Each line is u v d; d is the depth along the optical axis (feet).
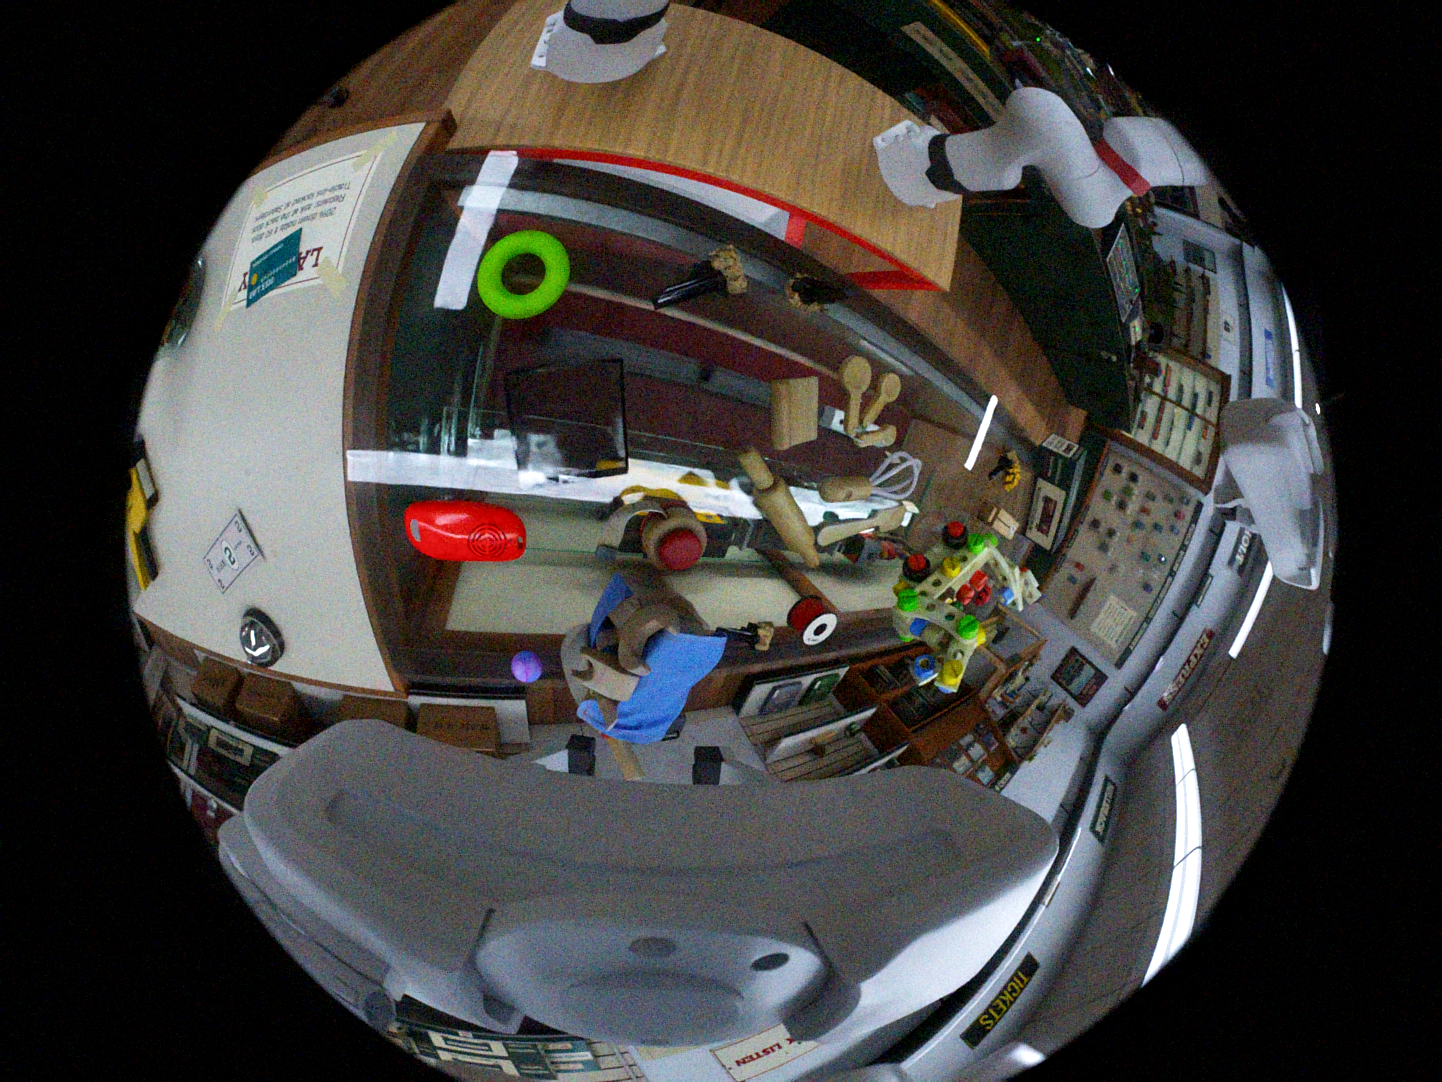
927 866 0.174
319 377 0.531
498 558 0.947
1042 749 8.178
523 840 0.165
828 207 1.348
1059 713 9.193
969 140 0.757
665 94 0.760
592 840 0.188
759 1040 1.492
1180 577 6.861
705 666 1.094
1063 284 3.500
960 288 4.763
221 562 0.413
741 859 0.192
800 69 0.771
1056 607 12.097
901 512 1.701
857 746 7.418
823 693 8.289
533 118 0.635
